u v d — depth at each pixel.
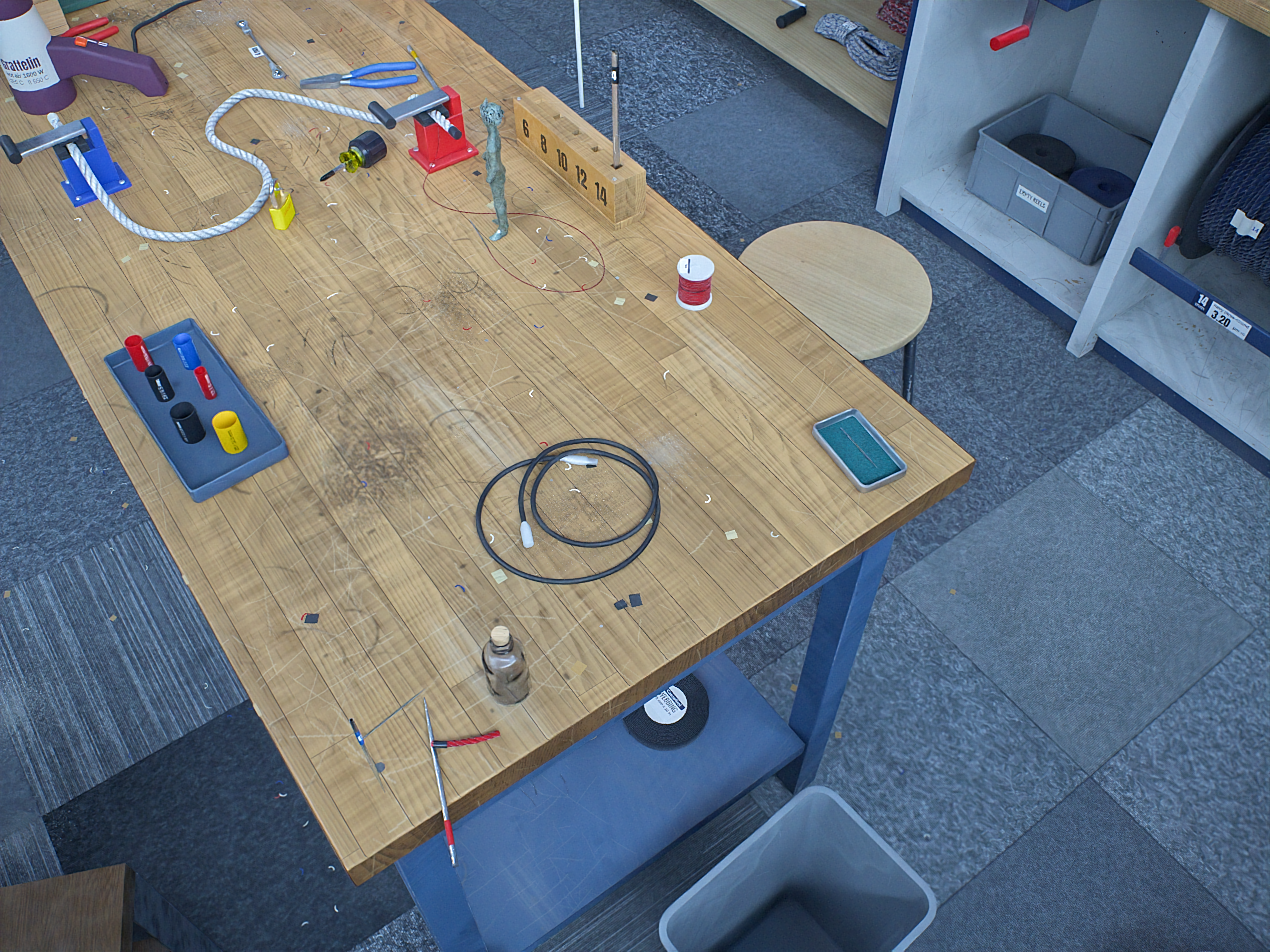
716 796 1.626
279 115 1.561
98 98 1.591
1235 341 2.413
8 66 1.504
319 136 1.528
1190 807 1.821
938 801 1.828
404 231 1.395
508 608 1.040
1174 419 2.377
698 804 1.618
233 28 1.716
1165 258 2.417
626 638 1.020
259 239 1.385
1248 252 2.165
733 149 2.999
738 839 1.787
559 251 1.371
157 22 1.729
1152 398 2.417
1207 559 2.142
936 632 2.036
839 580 1.349
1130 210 2.190
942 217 2.687
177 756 1.871
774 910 1.709
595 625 1.029
